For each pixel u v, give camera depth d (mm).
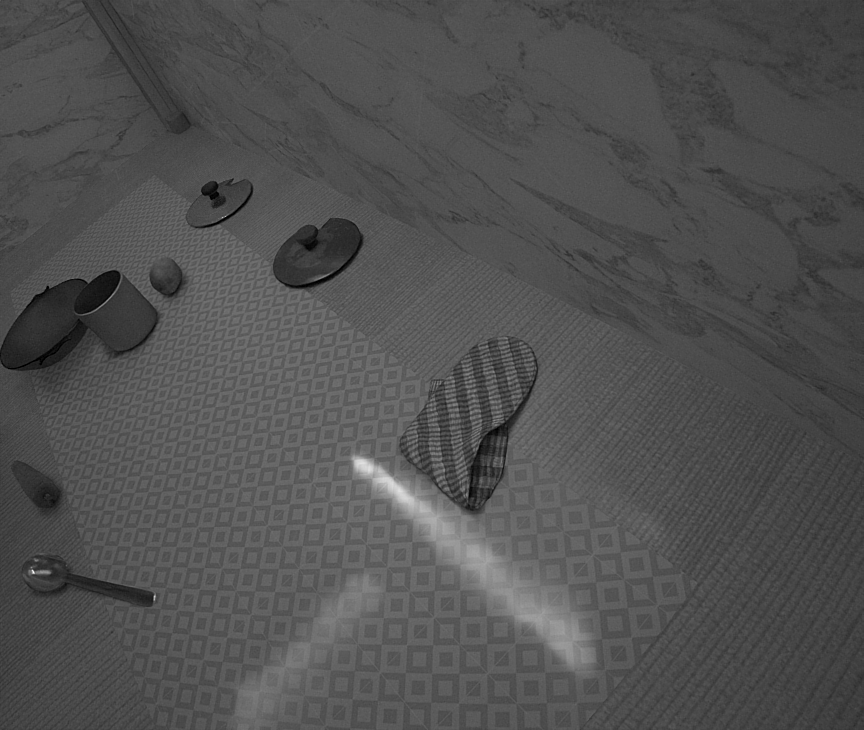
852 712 259
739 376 383
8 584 500
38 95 959
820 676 274
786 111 226
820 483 338
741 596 315
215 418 553
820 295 280
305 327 595
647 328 434
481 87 379
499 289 543
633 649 317
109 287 682
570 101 327
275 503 467
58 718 395
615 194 356
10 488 590
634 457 396
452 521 409
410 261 610
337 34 464
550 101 339
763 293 313
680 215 324
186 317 679
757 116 239
